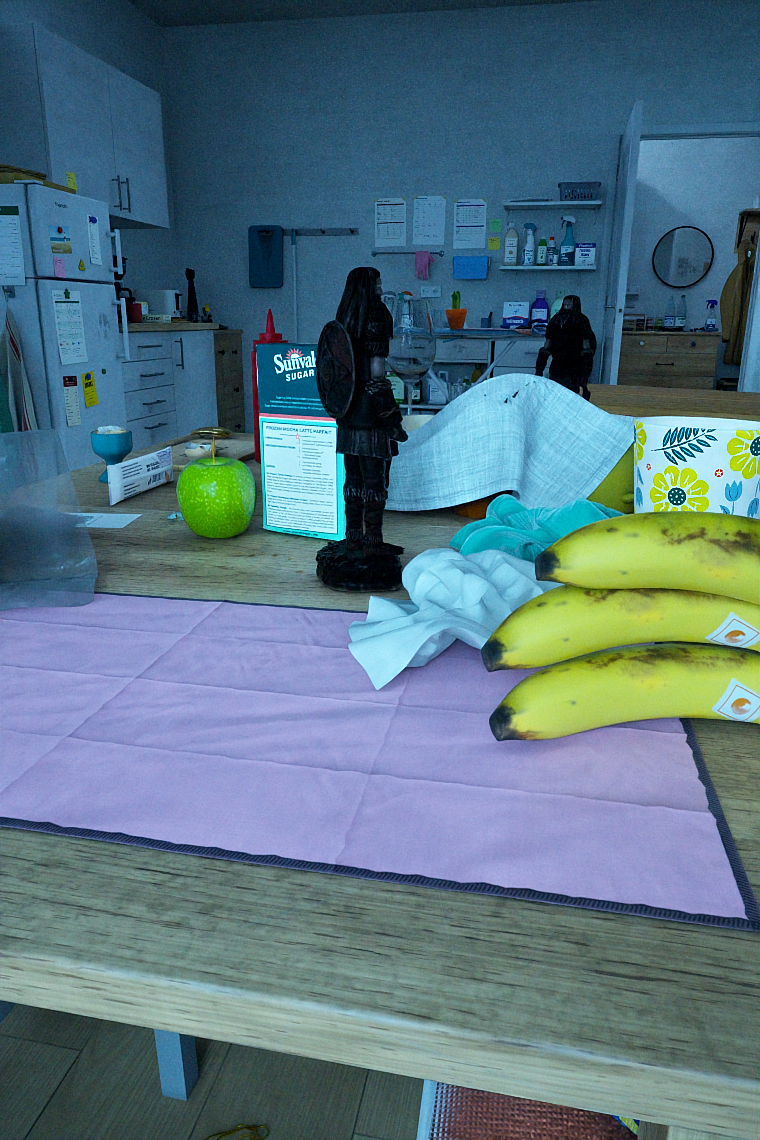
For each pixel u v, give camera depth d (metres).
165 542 0.747
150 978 0.257
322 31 5.146
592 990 0.253
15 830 0.329
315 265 5.573
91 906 0.287
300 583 0.636
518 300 5.379
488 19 4.947
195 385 4.833
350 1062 0.250
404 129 5.216
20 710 0.426
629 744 0.397
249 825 0.332
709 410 1.528
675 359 6.875
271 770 0.372
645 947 0.271
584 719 0.391
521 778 0.367
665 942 0.273
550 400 0.849
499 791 0.357
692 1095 0.228
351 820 0.336
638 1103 0.233
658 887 0.297
